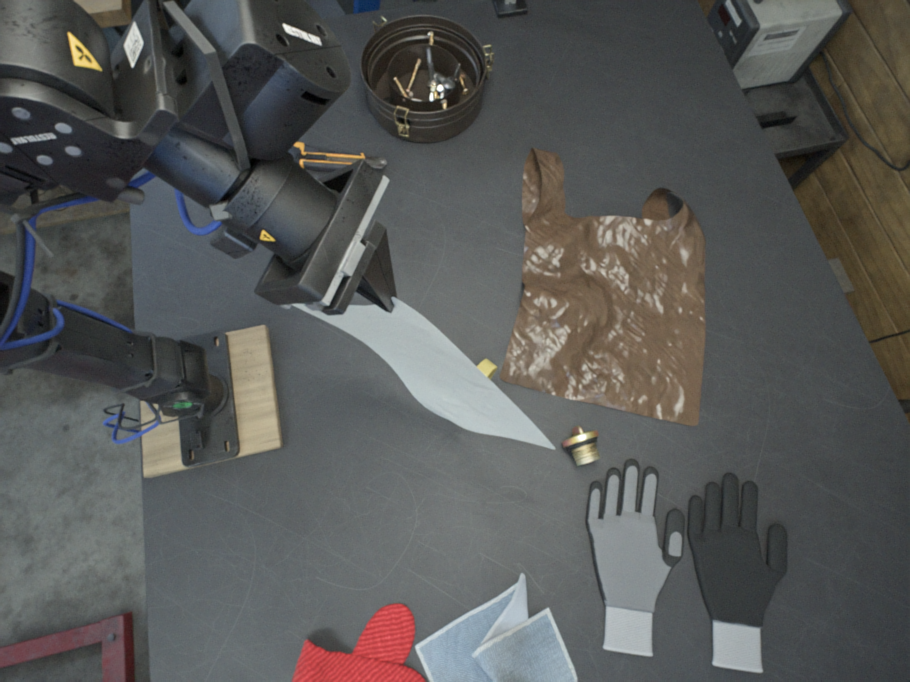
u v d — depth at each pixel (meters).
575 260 0.809
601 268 0.812
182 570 0.663
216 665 0.631
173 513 0.684
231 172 0.281
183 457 0.683
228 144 0.257
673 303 0.797
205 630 0.643
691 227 0.810
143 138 0.229
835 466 0.728
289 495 0.695
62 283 1.730
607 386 0.741
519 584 0.648
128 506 1.517
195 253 0.804
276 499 0.693
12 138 0.212
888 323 1.263
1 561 1.462
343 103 0.902
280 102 0.240
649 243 0.816
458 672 0.635
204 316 0.772
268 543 0.676
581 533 0.691
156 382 0.542
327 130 0.883
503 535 0.687
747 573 0.666
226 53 0.217
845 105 1.204
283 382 0.744
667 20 0.984
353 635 0.646
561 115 0.907
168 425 0.705
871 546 0.696
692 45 0.966
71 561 1.467
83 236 1.787
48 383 1.624
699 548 0.674
